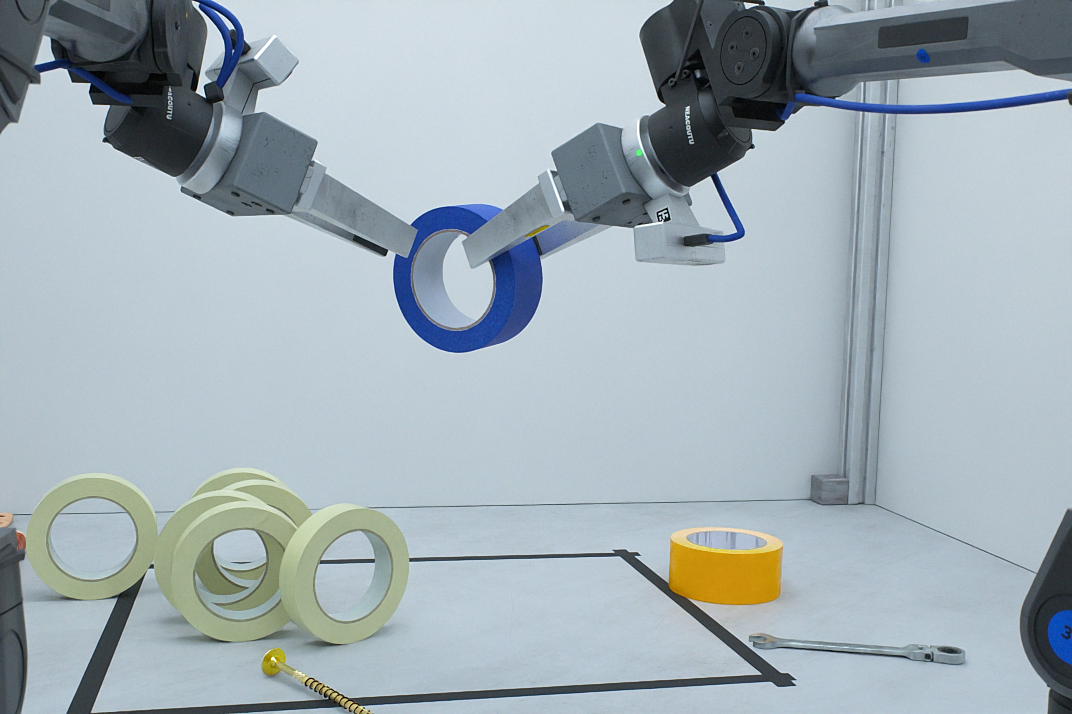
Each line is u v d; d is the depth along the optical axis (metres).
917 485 1.569
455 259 1.554
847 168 1.662
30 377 1.454
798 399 1.677
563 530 1.467
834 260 1.670
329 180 0.869
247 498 1.069
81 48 0.703
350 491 1.551
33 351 1.452
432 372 1.561
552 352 1.593
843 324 1.682
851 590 1.239
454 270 1.555
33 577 1.200
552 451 1.606
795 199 1.649
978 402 1.438
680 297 1.626
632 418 1.626
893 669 1.004
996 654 1.050
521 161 1.561
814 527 1.522
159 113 0.798
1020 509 1.358
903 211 1.608
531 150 1.562
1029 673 1.004
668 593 1.208
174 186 1.470
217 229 1.485
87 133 1.442
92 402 1.472
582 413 1.610
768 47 0.757
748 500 1.675
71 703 0.879
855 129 1.656
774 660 1.018
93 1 0.630
